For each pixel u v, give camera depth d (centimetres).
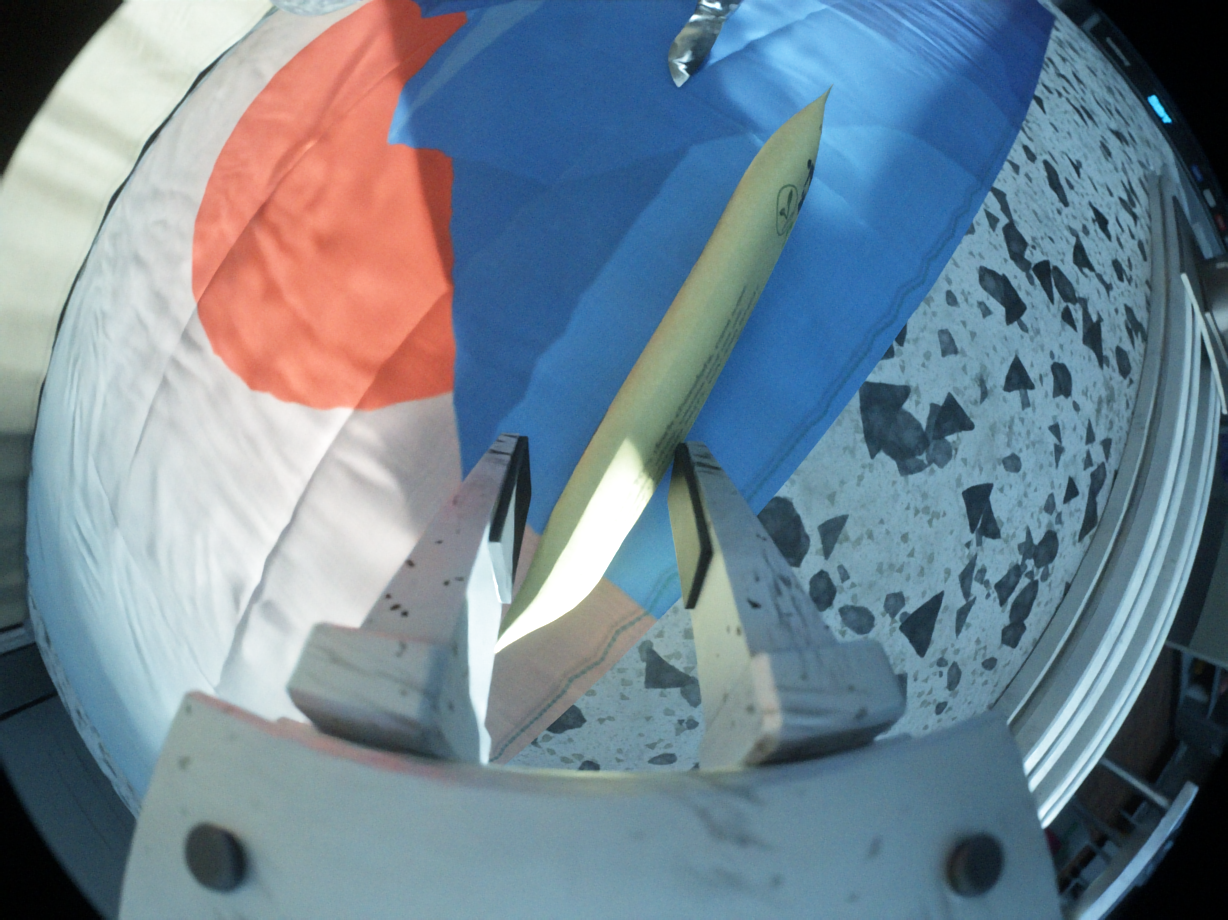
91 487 15.3
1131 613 9.4
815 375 13.5
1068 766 10.0
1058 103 11.5
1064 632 12.0
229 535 14.6
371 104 13.6
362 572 14.4
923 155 12.8
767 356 13.5
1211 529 62.3
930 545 13.6
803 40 12.7
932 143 12.7
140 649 15.5
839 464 13.7
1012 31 11.0
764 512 13.8
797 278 13.4
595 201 13.5
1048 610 13.4
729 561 6.3
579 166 13.5
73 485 15.5
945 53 12.1
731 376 13.6
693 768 14.3
